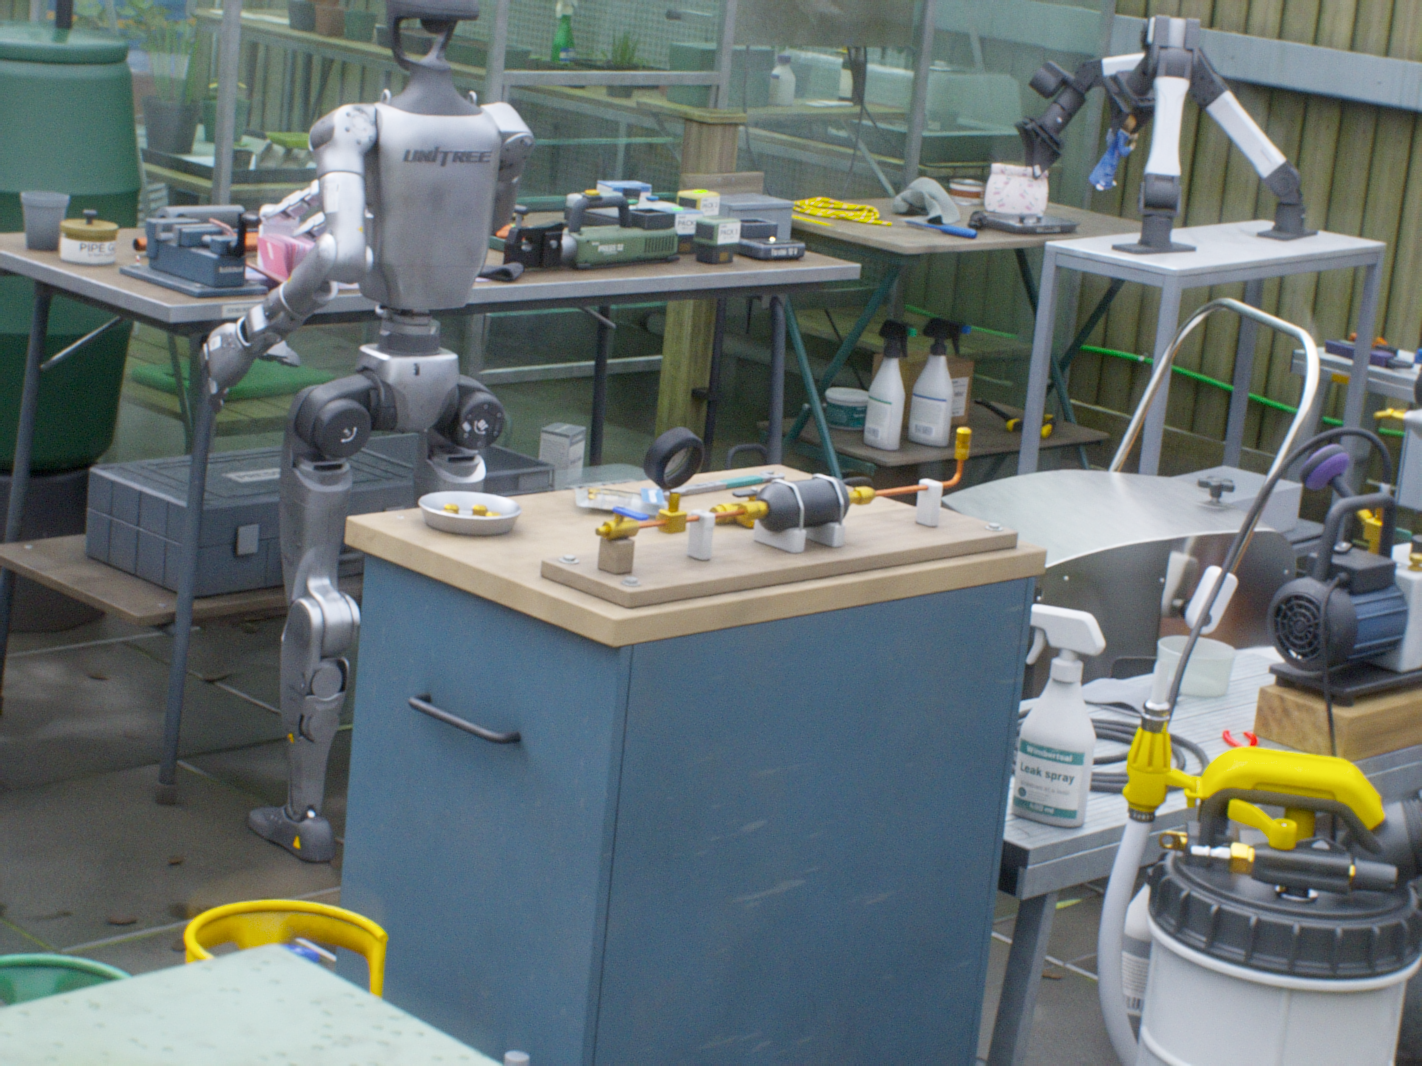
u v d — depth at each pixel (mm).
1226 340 7749
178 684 4895
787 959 3302
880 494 3352
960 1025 3543
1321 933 3103
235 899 4561
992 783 3479
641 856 3106
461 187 4586
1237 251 6475
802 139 7536
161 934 4404
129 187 5668
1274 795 3171
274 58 10361
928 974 3479
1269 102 7597
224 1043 971
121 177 5648
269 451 5345
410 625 3242
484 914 3202
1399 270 7386
